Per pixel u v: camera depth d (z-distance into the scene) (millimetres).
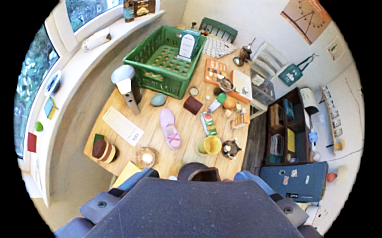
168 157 442
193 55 629
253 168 1286
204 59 677
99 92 402
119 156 395
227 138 526
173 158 445
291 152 980
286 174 800
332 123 443
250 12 557
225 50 776
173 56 614
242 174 75
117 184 337
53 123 155
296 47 584
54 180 144
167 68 587
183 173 333
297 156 943
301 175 597
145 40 421
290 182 694
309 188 424
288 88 1114
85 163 398
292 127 1024
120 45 383
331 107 466
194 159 462
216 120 544
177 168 435
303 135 947
